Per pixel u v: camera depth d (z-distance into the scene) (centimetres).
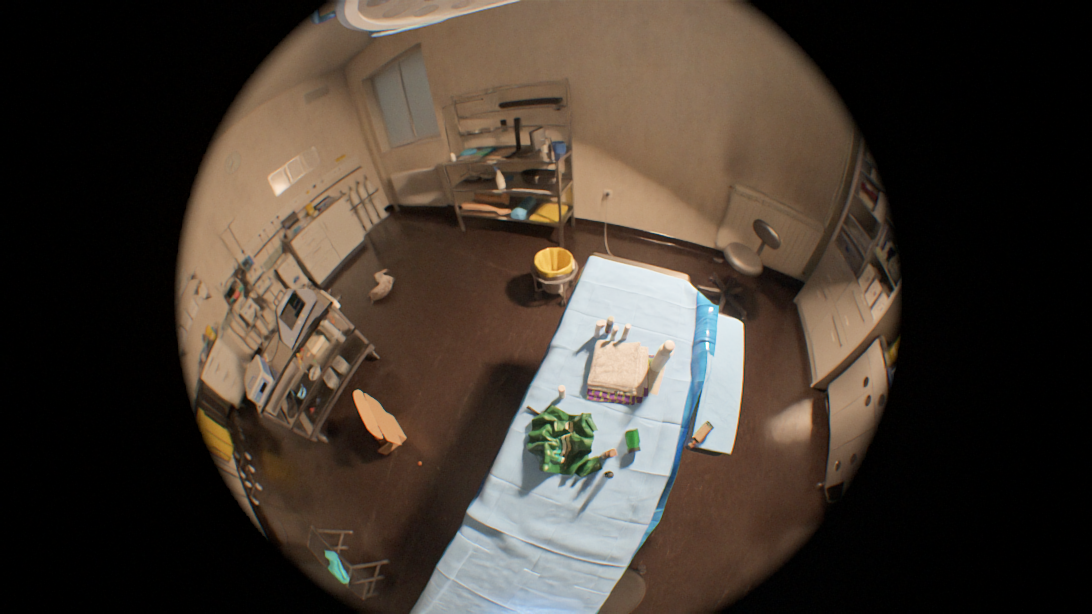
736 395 59.2
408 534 85.7
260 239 166.3
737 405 57.3
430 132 262.0
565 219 235.0
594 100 162.3
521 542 46.1
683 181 183.0
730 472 92.5
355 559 58.5
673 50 97.5
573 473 57.4
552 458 58.8
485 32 129.6
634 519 46.5
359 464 115.8
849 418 46.1
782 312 160.4
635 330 88.7
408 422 140.9
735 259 138.6
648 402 70.5
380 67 173.9
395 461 121.0
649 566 64.9
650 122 157.6
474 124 219.3
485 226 290.7
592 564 39.0
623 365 76.7
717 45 72.8
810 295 134.1
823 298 111.9
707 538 66.6
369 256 287.1
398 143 288.8
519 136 201.2
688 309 90.8
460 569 39.4
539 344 175.9
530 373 161.5
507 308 201.1
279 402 87.2
